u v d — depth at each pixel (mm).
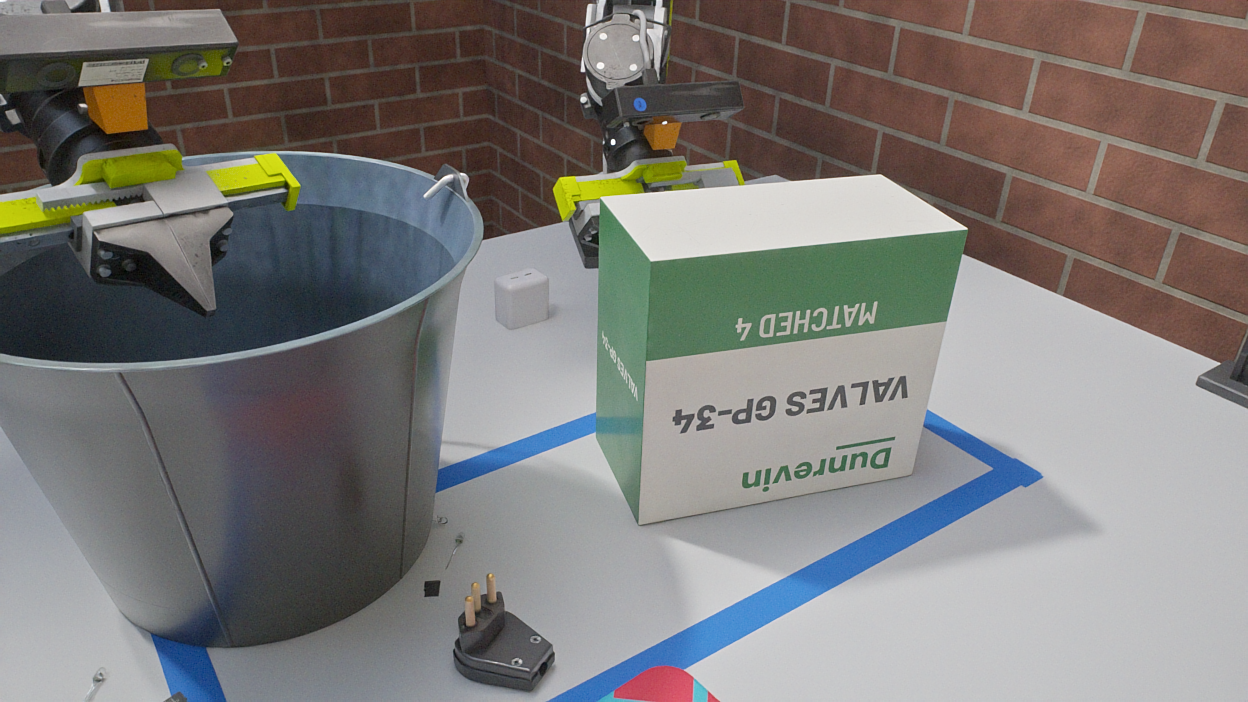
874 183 739
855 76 1406
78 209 511
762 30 1541
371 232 707
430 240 668
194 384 451
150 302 691
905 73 1331
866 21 1363
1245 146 998
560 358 920
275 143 2157
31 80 472
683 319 625
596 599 638
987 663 601
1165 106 1054
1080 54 1117
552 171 2240
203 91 2021
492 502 725
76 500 516
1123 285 1149
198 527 517
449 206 648
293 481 518
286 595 571
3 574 640
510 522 705
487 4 2286
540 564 666
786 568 671
